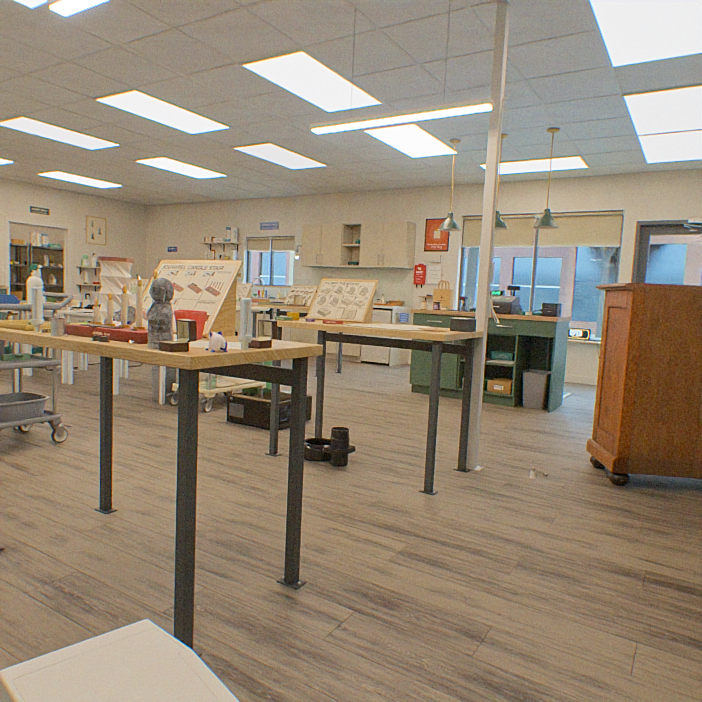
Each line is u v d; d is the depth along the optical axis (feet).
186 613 5.131
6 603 5.912
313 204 32.118
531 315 18.056
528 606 6.338
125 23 12.190
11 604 5.898
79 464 10.549
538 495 10.040
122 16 11.879
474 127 18.311
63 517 8.140
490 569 7.173
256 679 4.935
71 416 14.296
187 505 5.021
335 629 5.729
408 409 17.258
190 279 7.172
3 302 10.808
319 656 5.290
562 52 12.587
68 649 2.848
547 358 19.283
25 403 11.433
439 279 28.248
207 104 17.287
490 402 18.949
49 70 15.115
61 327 5.910
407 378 23.929
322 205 31.794
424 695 4.836
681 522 9.079
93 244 36.546
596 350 24.577
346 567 7.046
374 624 5.848
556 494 10.139
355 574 6.879
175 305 7.042
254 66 14.084
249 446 12.316
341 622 5.856
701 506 9.872
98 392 17.620
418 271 28.706
